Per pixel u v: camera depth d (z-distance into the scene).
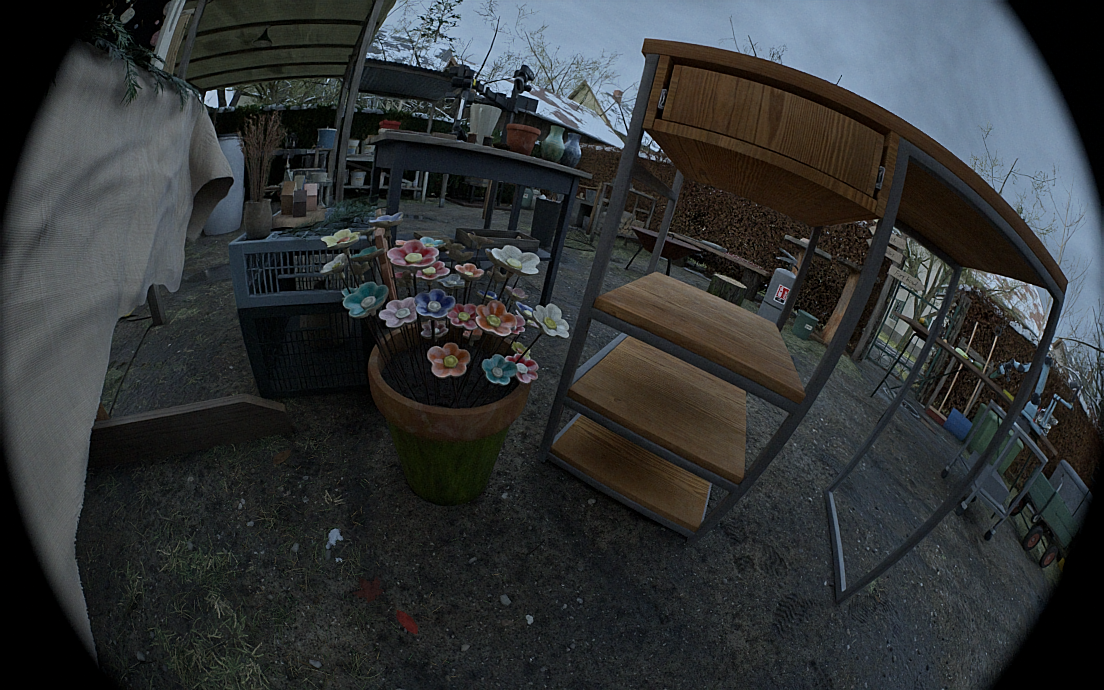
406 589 0.420
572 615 0.449
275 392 0.683
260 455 0.525
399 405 0.423
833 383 1.861
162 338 0.625
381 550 0.472
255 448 0.533
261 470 0.495
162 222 0.203
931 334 0.503
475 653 0.347
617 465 0.762
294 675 0.181
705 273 4.695
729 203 4.136
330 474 0.576
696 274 4.317
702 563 0.580
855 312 0.349
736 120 0.366
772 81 0.318
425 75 3.270
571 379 0.687
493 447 0.553
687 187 4.492
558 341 1.442
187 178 0.271
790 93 0.301
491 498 0.665
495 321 0.352
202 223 0.384
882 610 0.335
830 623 0.367
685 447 0.589
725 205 4.122
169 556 0.191
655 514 0.660
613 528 0.654
